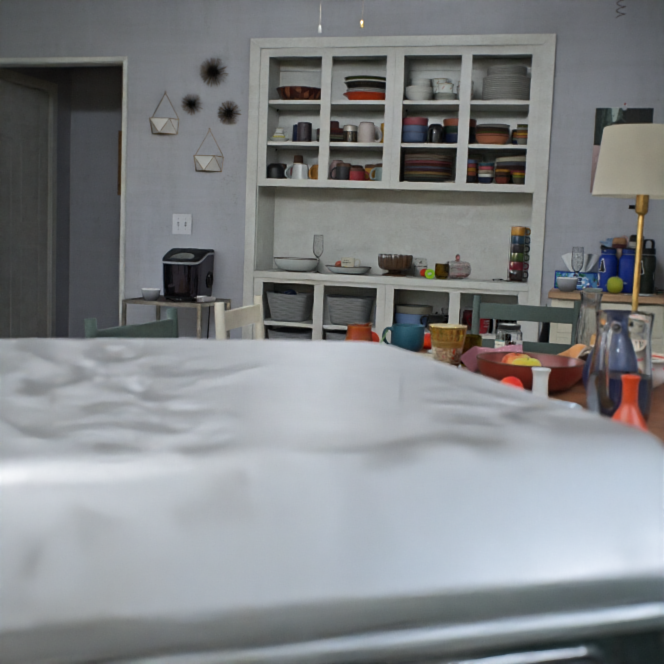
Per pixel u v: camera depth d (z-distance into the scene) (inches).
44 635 18.51
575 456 24.72
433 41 195.48
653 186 119.72
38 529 19.72
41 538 19.61
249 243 210.09
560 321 127.86
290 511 21.51
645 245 181.79
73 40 217.58
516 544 22.50
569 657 23.46
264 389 30.89
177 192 214.26
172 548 20.21
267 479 21.89
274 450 22.74
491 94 196.38
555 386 84.03
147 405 27.39
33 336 269.97
